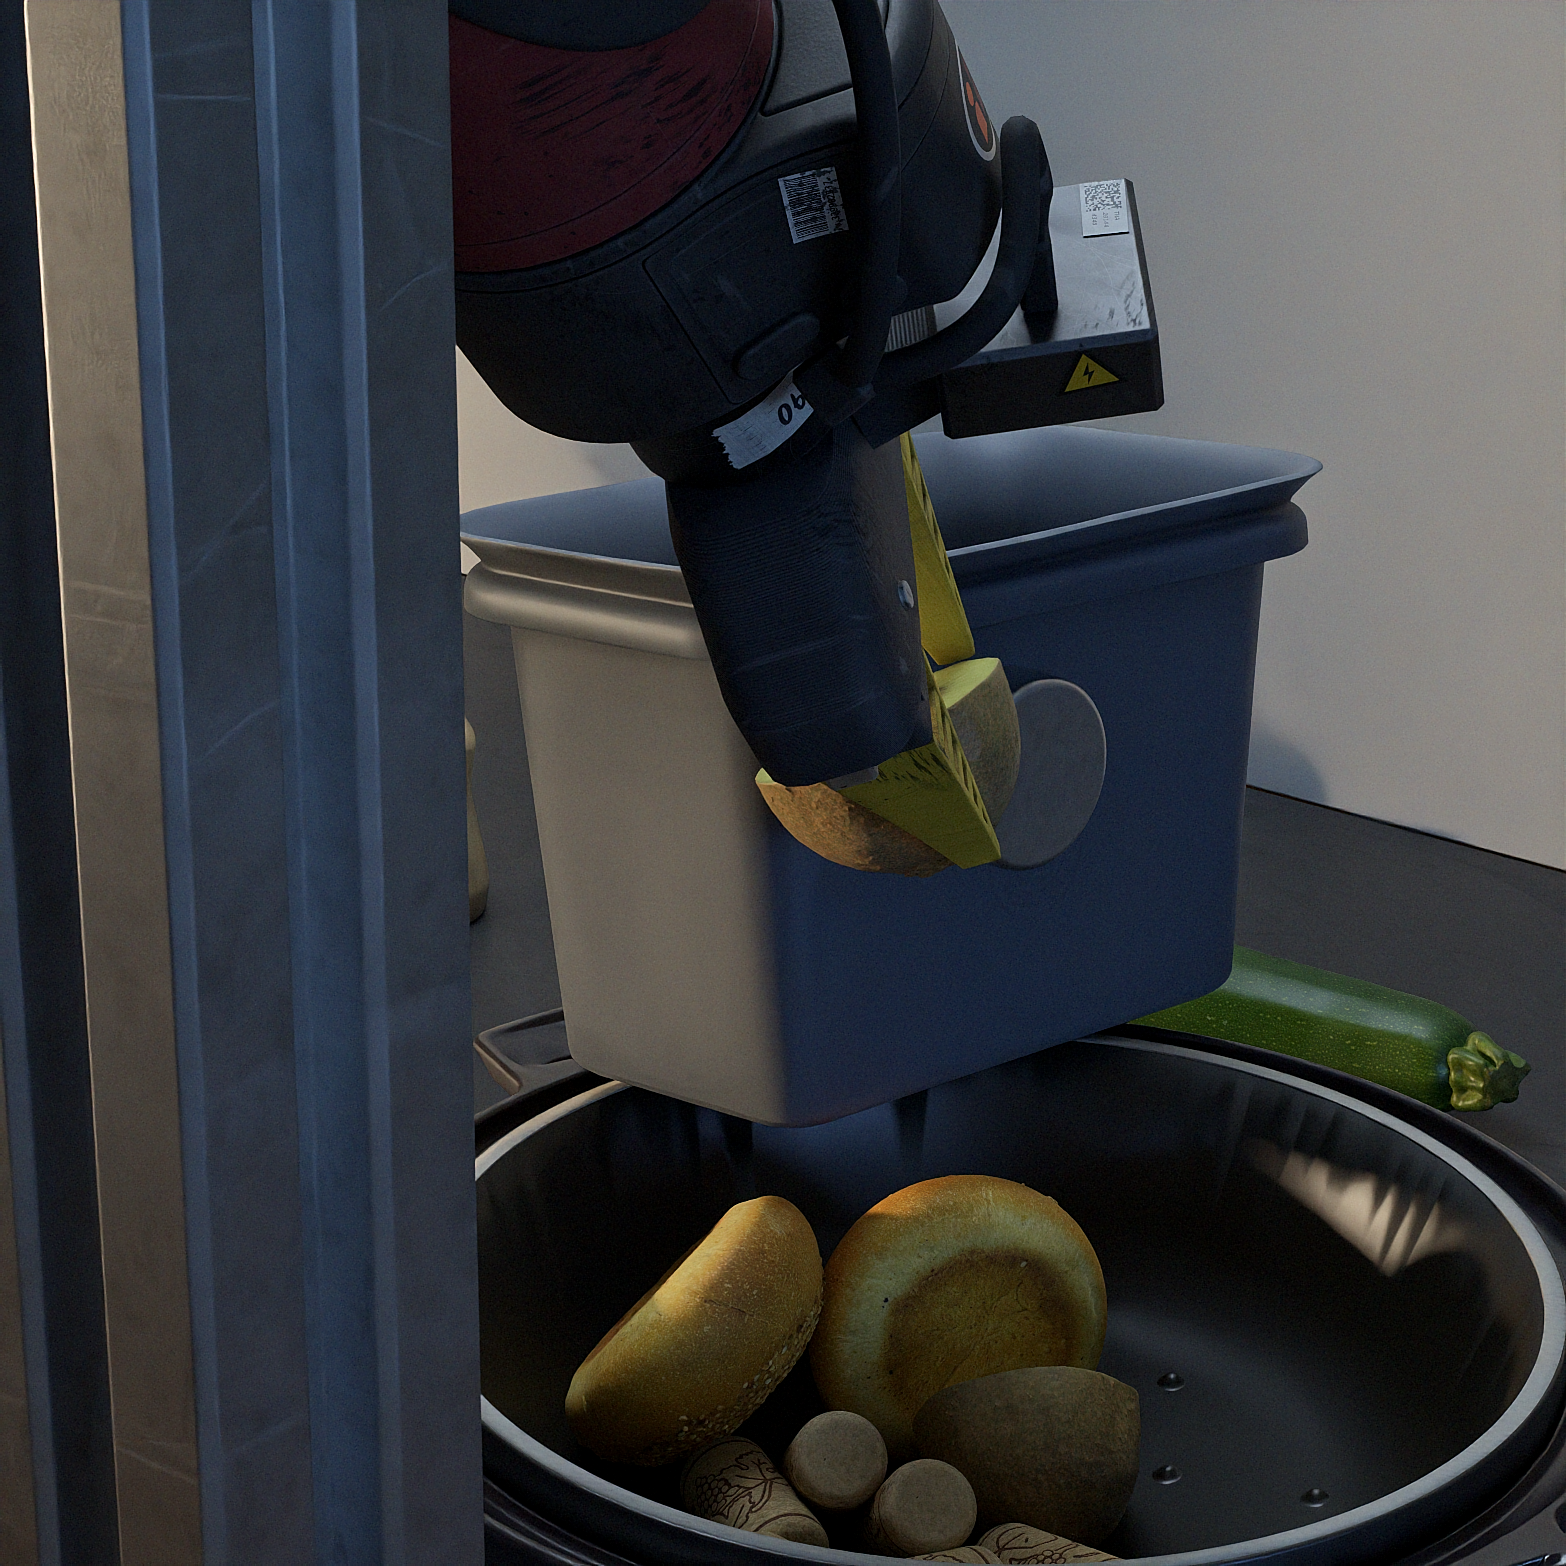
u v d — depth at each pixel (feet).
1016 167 2.308
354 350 1.198
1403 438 4.615
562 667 3.106
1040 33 4.775
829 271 2.297
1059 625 3.146
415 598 1.242
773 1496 2.925
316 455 1.217
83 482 1.164
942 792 2.651
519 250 2.213
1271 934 4.463
